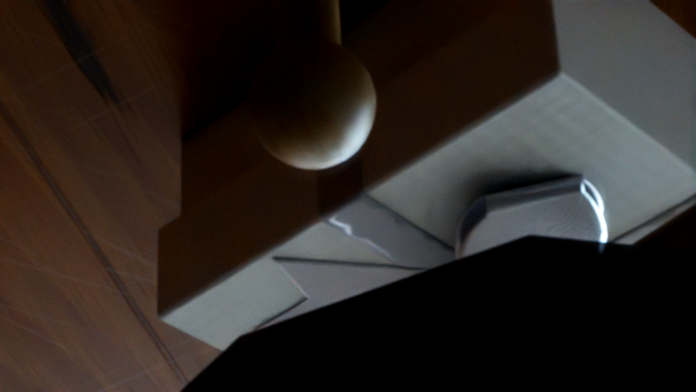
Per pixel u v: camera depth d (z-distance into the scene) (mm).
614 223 318
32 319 400
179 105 345
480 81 296
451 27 311
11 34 327
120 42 330
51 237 376
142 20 326
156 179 363
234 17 327
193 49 333
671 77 316
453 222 315
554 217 306
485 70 297
